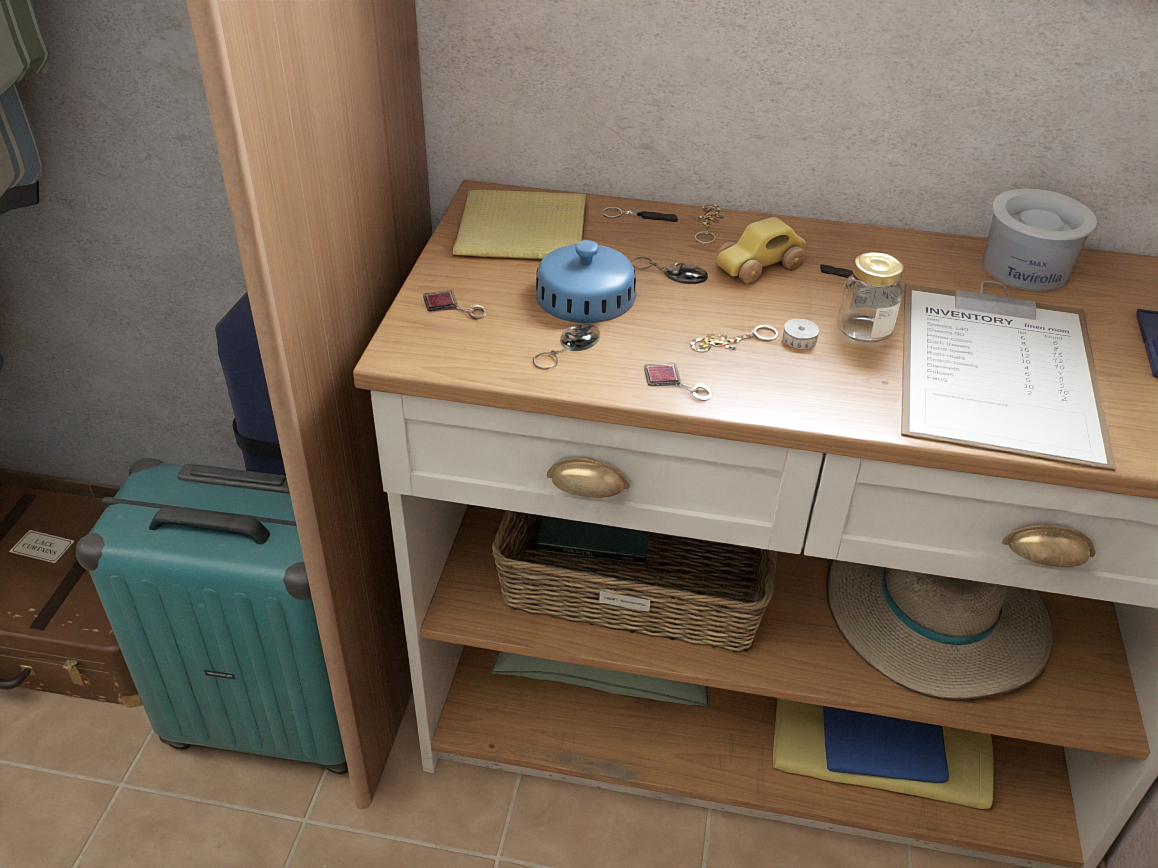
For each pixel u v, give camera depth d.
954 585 1.600
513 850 1.775
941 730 1.802
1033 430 1.213
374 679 1.752
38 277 1.963
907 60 1.427
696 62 1.482
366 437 1.543
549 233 1.513
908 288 1.434
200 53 0.988
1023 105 1.436
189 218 1.814
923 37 1.405
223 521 1.559
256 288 1.150
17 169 1.585
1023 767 1.810
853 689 1.574
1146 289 1.451
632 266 1.394
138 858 1.752
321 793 1.847
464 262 1.469
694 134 1.549
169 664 1.693
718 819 1.825
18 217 1.883
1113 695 1.575
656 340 1.339
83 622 1.910
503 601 1.687
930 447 1.194
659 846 1.785
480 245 1.477
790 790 1.769
